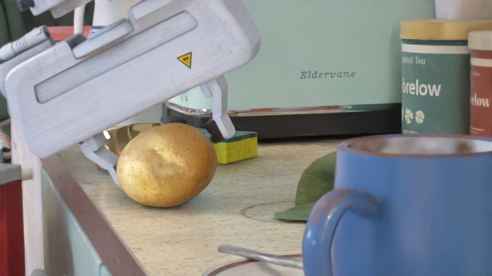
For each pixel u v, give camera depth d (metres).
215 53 0.958
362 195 0.524
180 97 1.374
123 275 0.844
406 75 1.274
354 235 0.539
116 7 1.574
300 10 1.331
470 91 1.181
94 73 0.987
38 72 0.994
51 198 1.352
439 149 0.590
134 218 0.934
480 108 1.159
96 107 0.992
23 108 1.006
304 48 1.336
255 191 1.046
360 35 1.351
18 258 1.388
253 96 1.327
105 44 0.962
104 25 1.582
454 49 1.235
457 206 0.523
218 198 1.015
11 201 1.372
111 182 1.102
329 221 0.512
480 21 1.276
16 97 1.004
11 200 1.372
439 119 1.247
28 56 1.008
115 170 1.014
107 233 0.915
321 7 1.337
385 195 0.528
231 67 0.959
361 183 0.535
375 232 0.531
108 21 1.579
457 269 0.524
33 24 3.354
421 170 0.522
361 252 0.536
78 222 1.127
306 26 1.334
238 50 0.952
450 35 1.232
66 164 1.214
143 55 0.971
